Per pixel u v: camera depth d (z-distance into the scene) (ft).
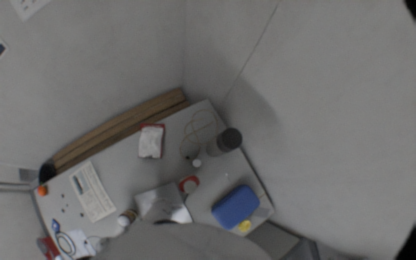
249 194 1.682
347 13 0.237
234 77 1.589
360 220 0.369
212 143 1.638
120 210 1.632
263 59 1.055
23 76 0.772
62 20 0.745
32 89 1.037
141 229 0.200
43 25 0.588
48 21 0.606
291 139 1.162
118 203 1.667
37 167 2.368
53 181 1.542
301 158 1.103
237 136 1.293
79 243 1.216
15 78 0.658
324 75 0.609
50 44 0.851
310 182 1.047
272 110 1.265
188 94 3.687
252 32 0.982
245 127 1.901
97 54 1.524
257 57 1.106
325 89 0.645
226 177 1.971
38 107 1.338
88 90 1.974
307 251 1.069
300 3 0.464
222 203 1.653
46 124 1.739
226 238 0.394
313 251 0.988
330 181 0.783
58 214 1.329
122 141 1.999
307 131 0.939
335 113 0.628
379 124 0.294
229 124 2.330
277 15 0.675
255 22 0.886
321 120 0.768
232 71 1.562
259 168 2.008
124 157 1.922
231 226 1.507
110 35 1.399
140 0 1.170
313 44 0.572
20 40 0.433
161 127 2.030
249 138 1.928
